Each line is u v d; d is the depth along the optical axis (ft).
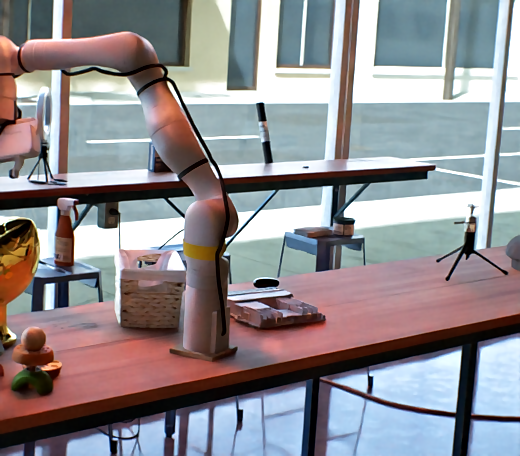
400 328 9.360
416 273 11.456
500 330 9.988
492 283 11.214
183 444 16.063
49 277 14.711
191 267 8.187
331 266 20.843
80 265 15.501
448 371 20.197
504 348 21.864
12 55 8.664
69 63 8.506
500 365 20.745
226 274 8.236
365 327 9.326
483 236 23.808
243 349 8.511
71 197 15.682
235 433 16.603
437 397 18.751
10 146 8.431
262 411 17.591
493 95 23.359
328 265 19.646
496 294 10.760
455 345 9.603
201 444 16.103
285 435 16.643
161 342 8.563
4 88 8.565
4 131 8.486
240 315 9.298
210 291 8.167
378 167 19.537
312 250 18.357
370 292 10.538
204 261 8.120
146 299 8.862
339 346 8.740
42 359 7.227
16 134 8.452
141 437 16.230
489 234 23.788
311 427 11.383
